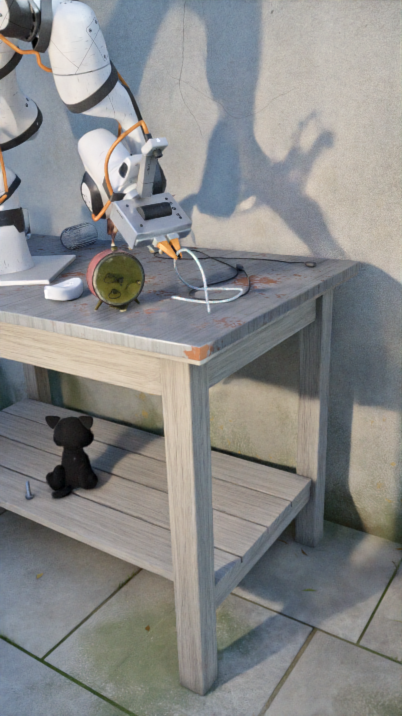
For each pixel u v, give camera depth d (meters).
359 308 1.558
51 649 1.399
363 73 1.379
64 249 1.763
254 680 1.296
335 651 1.361
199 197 1.714
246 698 1.256
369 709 1.220
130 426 2.153
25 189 2.077
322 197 1.521
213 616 1.238
